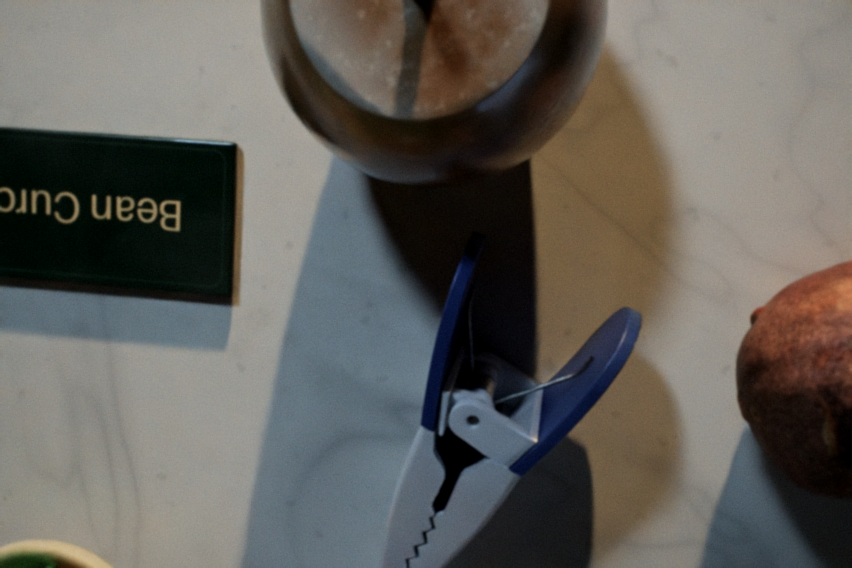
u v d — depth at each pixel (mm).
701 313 231
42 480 261
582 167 229
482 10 162
